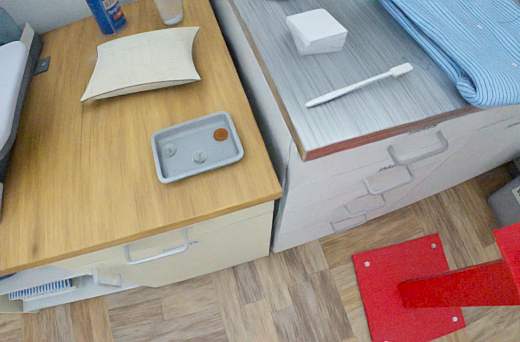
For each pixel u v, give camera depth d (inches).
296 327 38.42
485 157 32.11
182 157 16.22
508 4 16.02
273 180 15.69
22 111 18.54
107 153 16.63
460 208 45.47
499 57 13.88
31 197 15.40
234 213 18.78
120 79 16.70
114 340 37.29
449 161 26.21
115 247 17.81
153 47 16.86
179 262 27.29
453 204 45.84
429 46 14.51
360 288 40.13
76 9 22.77
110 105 18.30
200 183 15.68
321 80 13.66
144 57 16.62
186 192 15.46
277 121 15.36
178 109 17.92
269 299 40.26
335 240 43.87
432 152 16.40
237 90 18.50
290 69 13.99
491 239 42.72
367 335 37.47
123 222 14.74
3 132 11.80
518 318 36.65
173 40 17.47
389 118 12.66
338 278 41.33
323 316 38.98
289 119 12.94
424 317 37.61
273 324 38.68
